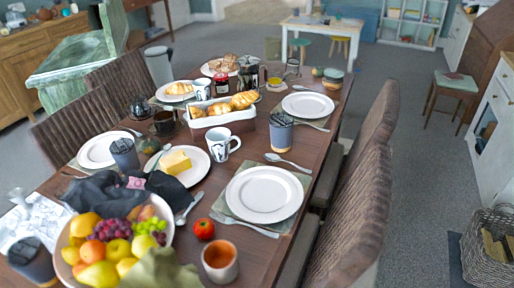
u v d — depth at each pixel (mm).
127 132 1172
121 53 1832
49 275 624
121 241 668
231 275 635
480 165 1852
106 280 584
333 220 953
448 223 1631
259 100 1313
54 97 1695
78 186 777
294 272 947
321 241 996
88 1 3436
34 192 901
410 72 3400
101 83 1405
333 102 1296
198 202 861
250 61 1211
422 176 1967
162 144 1097
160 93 1394
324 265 766
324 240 951
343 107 1309
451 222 1635
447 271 1387
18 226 784
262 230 769
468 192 1818
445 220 1651
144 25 4493
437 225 1627
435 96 2204
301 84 1458
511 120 1538
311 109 1240
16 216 816
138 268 557
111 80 1463
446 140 2289
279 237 756
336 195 1183
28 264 568
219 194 885
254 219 779
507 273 1161
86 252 603
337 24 3212
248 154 1032
